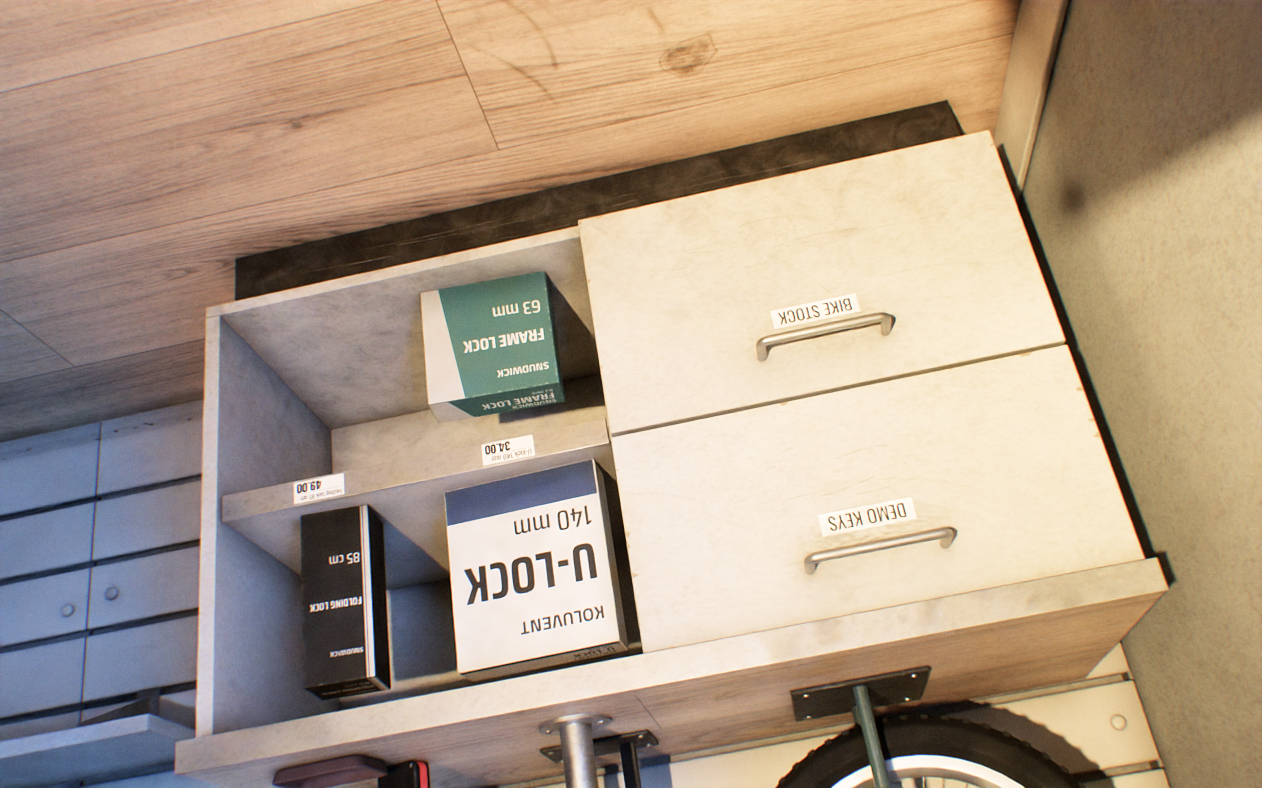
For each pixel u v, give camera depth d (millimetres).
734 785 1354
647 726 1213
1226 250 882
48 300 1434
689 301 1226
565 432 1213
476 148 1299
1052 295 1344
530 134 1291
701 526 1117
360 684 1190
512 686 1068
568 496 1224
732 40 1207
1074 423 1100
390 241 1387
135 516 1640
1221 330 918
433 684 1453
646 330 1220
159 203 1303
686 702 1135
